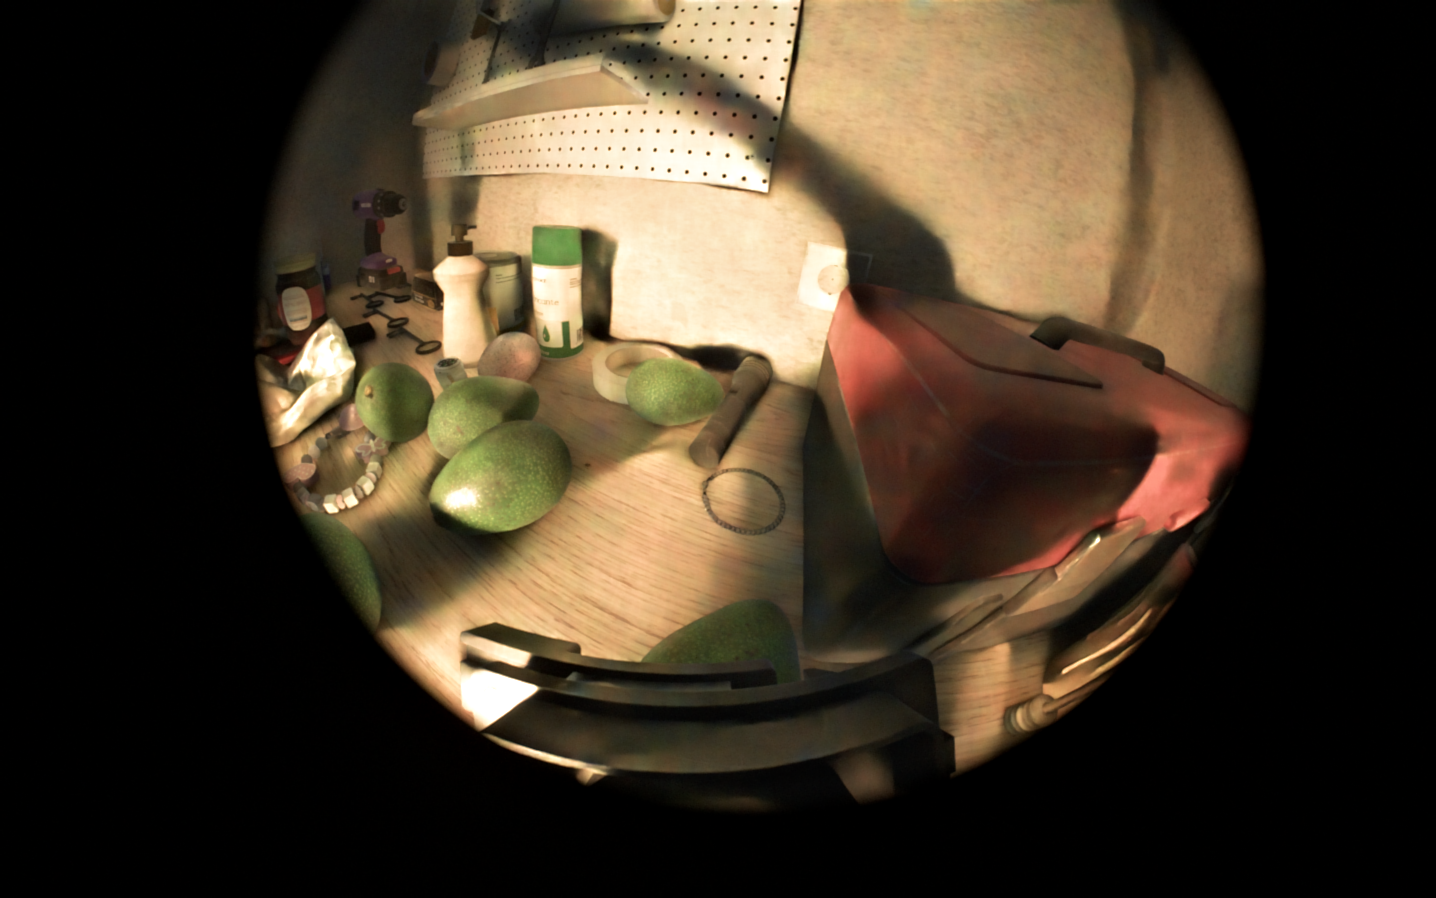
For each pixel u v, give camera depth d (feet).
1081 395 0.222
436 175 1.411
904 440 0.264
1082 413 0.183
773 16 0.872
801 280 1.159
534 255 0.965
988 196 0.954
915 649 0.236
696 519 0.597
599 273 1.373
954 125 0.914
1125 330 0.906
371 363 0.644
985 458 0.170
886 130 0.976
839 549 0.337
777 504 0.678
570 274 1.046
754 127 1.007
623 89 0.900
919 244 1.060
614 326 1.433
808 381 1.298
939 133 0.936
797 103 1.013
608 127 1.107
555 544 0.441
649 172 1.127
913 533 0.201
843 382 0.532
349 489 0.247
